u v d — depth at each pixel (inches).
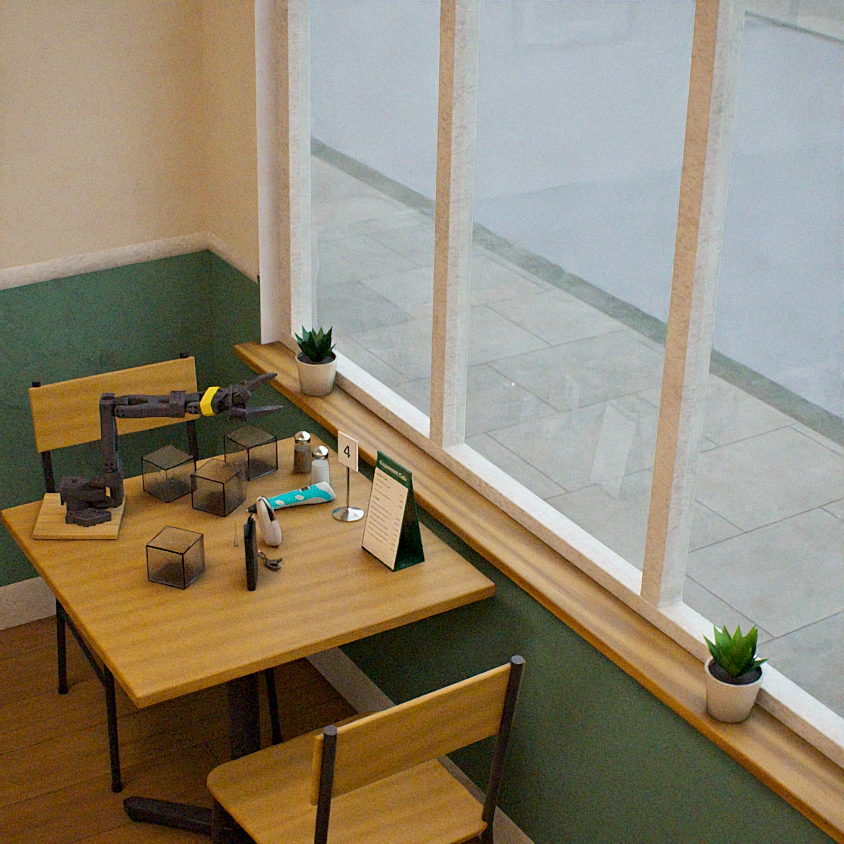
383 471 112.71
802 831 92.58
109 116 139.80
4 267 140.34
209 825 127.83
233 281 147.62
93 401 134.96
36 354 145.64
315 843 95.74
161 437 156.78
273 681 137.43
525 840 122.77
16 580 154.40
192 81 142.73
